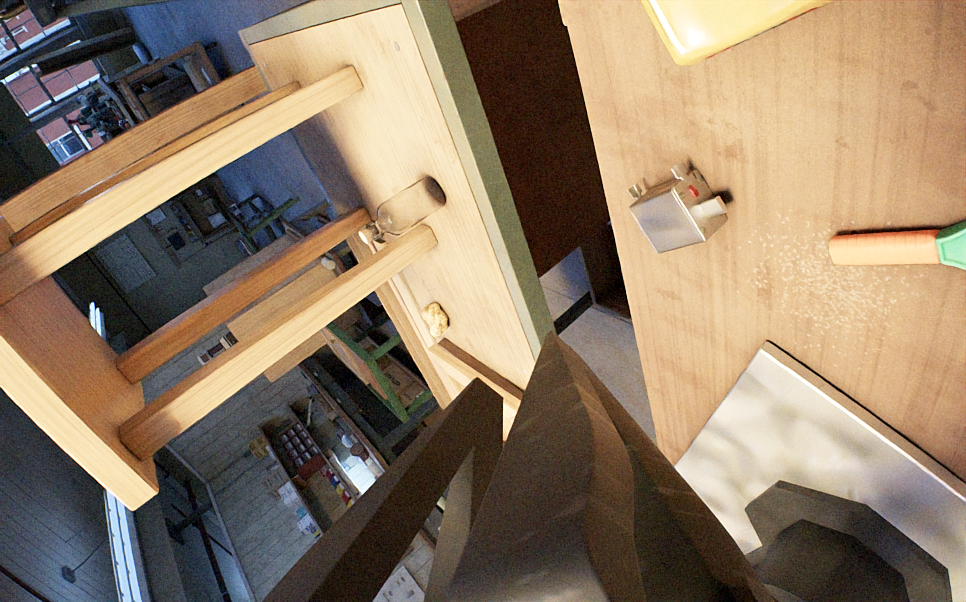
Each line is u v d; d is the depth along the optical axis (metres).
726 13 0.237
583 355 2.348
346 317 3.460
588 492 0.053
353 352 2.543
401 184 0.659
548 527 0.052
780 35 0.265
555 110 0.760
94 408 0.496
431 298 0.849
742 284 0.393
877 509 0.391
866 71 0.242
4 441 3.689
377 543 0.093
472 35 0.640
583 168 0.832
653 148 0.382
